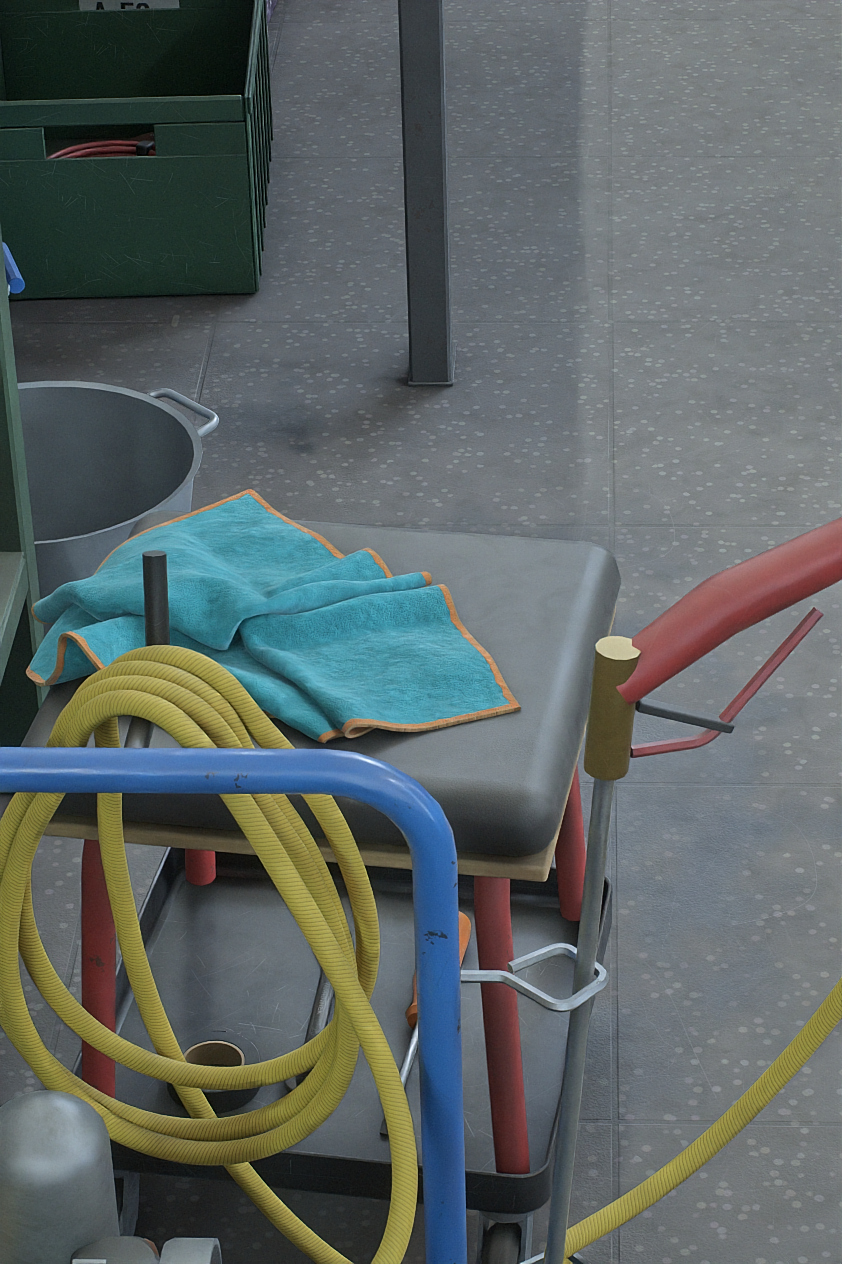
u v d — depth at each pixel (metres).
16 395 2.424
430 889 1.494
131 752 1.472
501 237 3.371
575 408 3.049
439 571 2.040
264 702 1.893
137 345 3.183
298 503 2.911
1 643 2.366
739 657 2.676
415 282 3.036
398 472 2.954
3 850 1.590
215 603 1.949
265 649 1.942
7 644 2.391
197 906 2.258
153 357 3.160
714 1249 2.082
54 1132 1.430
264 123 3.439
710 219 3.395
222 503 2.114
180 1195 2.138
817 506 2.882
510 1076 1.955
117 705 1.505
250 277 3.256
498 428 3.020
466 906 2.250
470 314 3.222
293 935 2.227
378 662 1.938
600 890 1.502
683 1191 2.129
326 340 3.182
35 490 2.834
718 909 2.386
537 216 3.412
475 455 2.977
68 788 1.473
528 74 3.739
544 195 3.456
